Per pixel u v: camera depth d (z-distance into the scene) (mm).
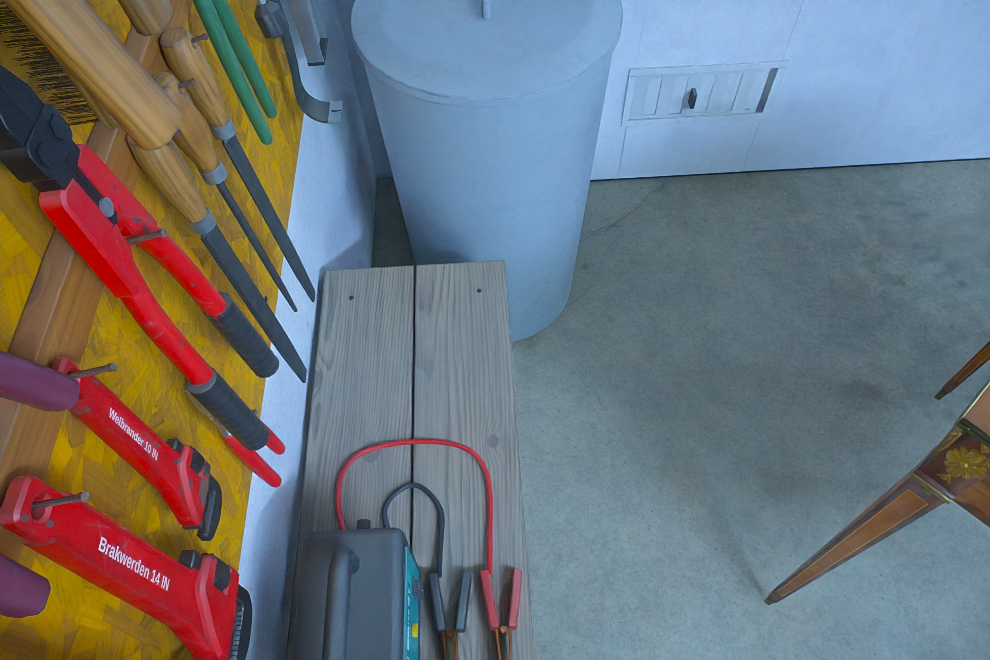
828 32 1499
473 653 840
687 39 1497
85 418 417
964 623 1237
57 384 350
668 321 1598
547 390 1511
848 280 1644
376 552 740
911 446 1418
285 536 912
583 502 1376
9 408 370
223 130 623
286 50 875
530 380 1526
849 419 1454
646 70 1552
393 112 1082
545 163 1118
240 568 750
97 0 506
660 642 1235
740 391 1496
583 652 1230
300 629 701
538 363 1548
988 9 1471
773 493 1374
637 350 1559
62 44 319
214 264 695
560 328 1596
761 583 1284
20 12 305
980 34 1520
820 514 1349
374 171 1843
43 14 308
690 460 1416
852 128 1724
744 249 1703
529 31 1023
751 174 1837
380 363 1061
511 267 1329
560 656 1228
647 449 1431
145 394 543
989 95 1659
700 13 1448
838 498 1365
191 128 549
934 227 1723
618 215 1774
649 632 1244
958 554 1301
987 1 1456
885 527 849
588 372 1532
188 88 580
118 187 435
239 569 747
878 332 1565
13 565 308
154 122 361
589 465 1416
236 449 679
